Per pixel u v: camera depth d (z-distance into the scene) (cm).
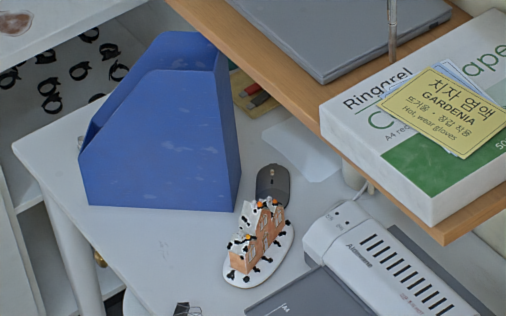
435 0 179.2
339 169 219.9
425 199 149.9
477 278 200.5
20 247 262.7
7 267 261.0
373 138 156.4
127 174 211.7
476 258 203.4
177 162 208.0
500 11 171.9
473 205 154.2
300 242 208.8
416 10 177.9
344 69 171.9
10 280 263.7
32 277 269.8
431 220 151.2
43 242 299.5
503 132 155.3
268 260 204.2
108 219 215.9
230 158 209.7
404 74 164.3
